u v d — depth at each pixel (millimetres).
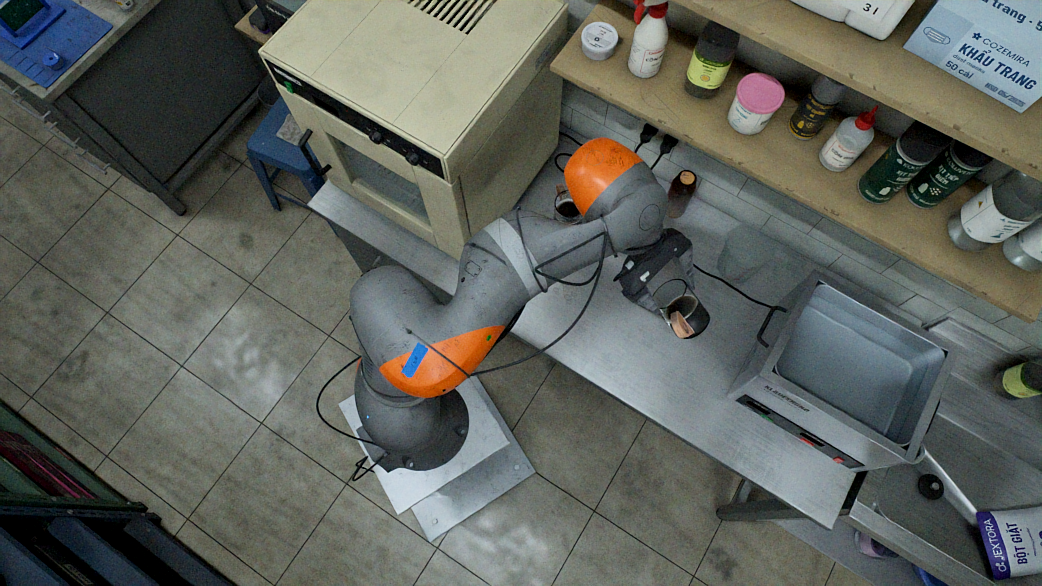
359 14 1337
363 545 2294
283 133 2350
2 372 2499
